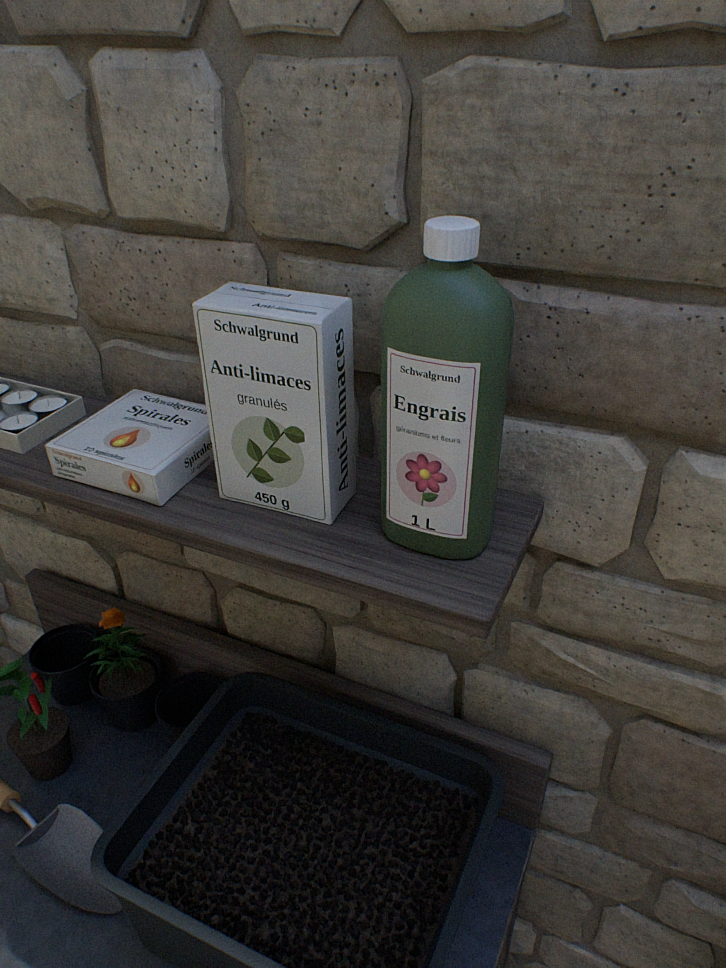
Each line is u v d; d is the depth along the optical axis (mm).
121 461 651
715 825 782
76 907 799
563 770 836
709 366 543
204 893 705
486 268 594
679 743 741
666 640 687
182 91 611
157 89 622
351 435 626
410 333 495
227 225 671
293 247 659
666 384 562
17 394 803
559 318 573
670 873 870
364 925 677
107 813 890
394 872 724
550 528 673
